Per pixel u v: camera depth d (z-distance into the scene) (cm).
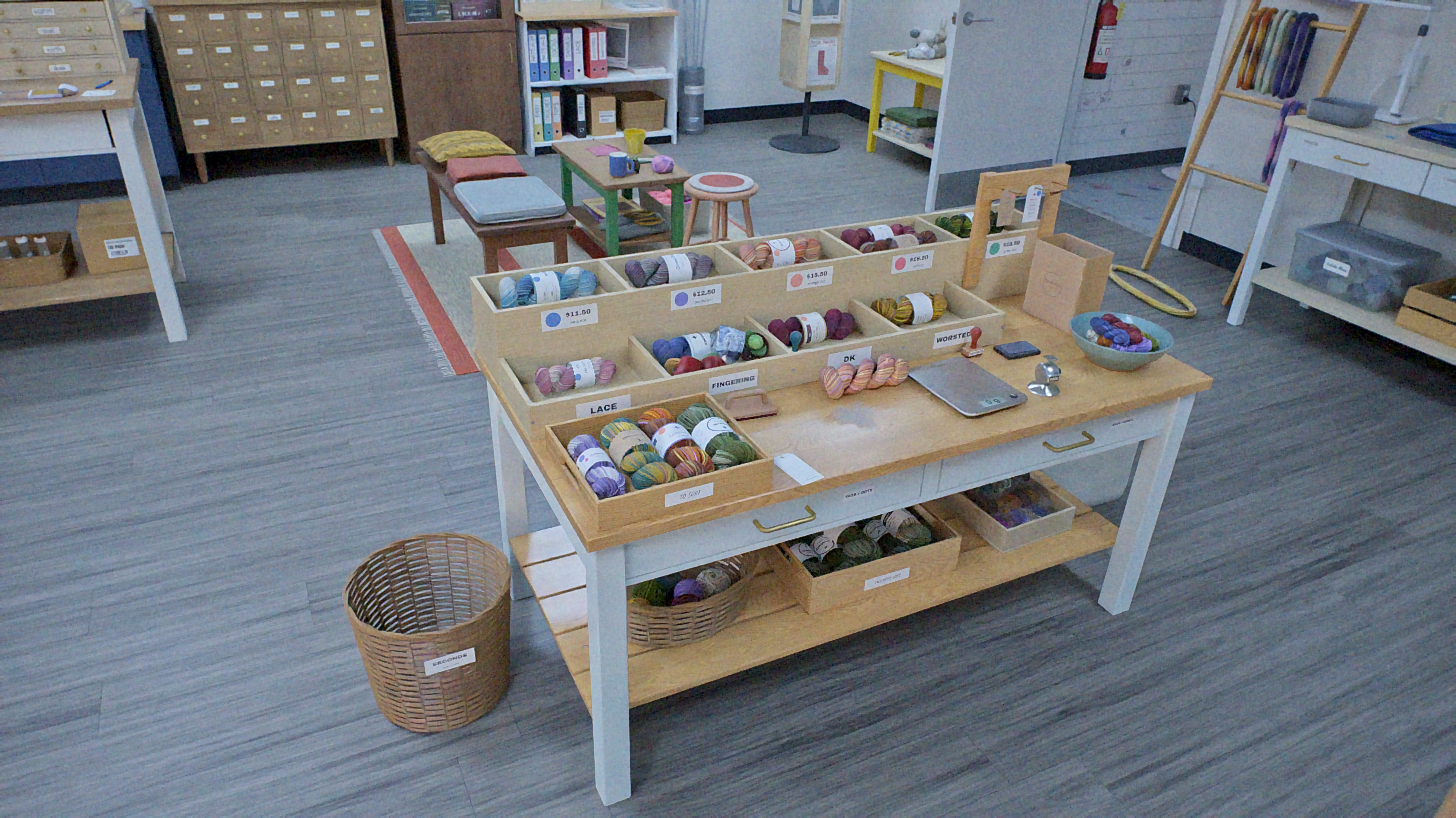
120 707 210.3
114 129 324.8
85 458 294.1
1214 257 471.4
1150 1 565.1
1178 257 479.7
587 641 204.3
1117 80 581.7
